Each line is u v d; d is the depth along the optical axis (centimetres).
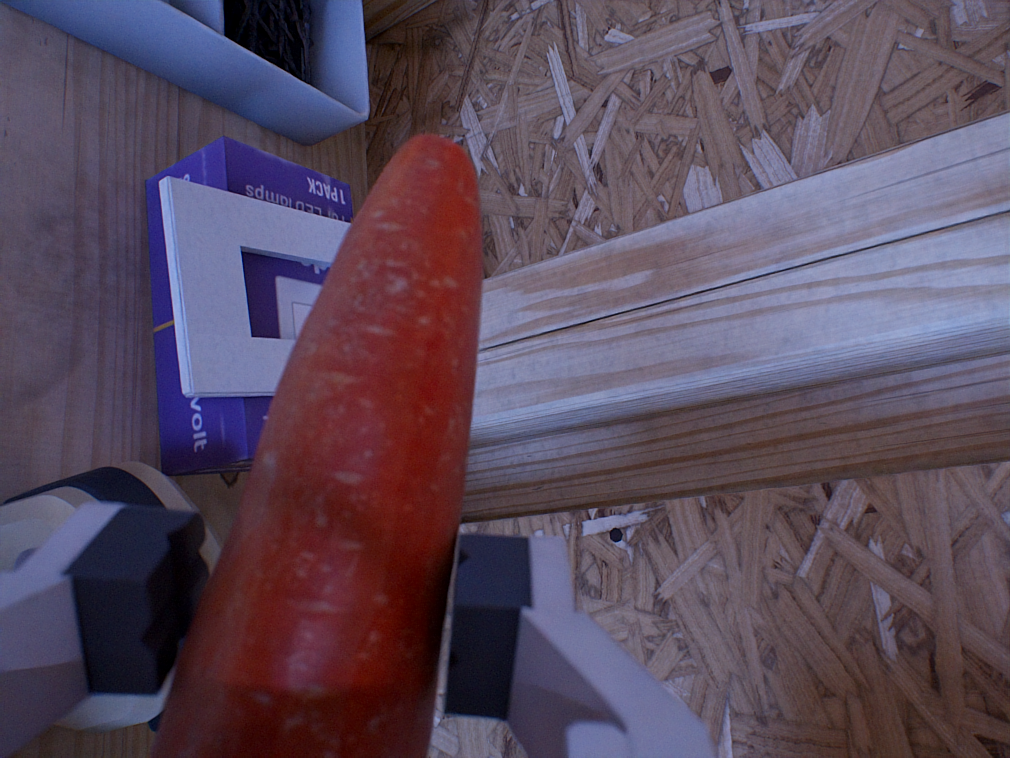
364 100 37.7
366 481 8.9
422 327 9.7
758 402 39.3
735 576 28.8
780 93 40.0
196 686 8.3
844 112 38.0
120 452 27.8
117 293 28.9
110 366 28.1
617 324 34.6
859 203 29.4
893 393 35.8
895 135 36.4
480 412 38.1
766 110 40.3
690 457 40.9
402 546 9.0
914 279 27.9
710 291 32.5
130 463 23.0
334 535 8.7
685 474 40.9
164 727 8.6
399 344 9.5
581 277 36.0
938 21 36.1
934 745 24.5
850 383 36.9
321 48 40.0
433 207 10.3
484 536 9.8
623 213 44.2
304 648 8.2
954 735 24.2
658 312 33.5
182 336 24.3
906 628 25.4
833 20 39.0
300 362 9.6
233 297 26.2
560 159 47.3
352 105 38.2
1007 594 24.0
